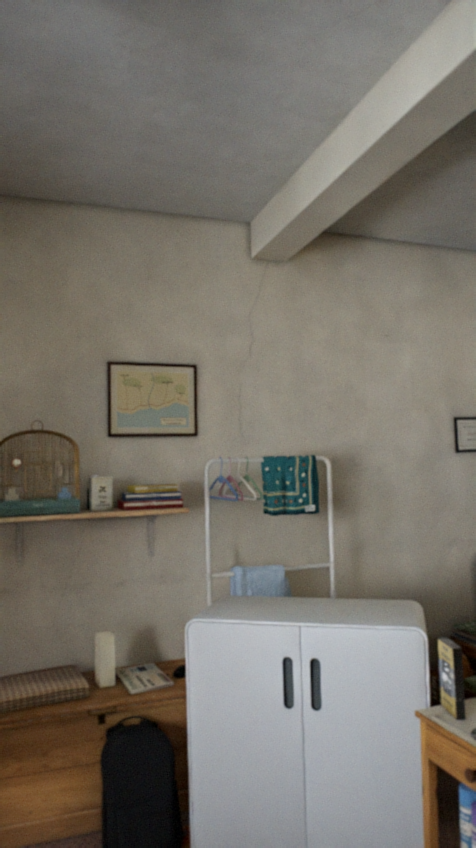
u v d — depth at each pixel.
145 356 2.917
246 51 1.823
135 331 2.908
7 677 2.442
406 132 1.950
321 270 3.281
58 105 2.069
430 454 3.448
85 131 2.240
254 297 3.134
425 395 3.462
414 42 1.789
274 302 3.172
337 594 3.188
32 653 2.654
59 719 2.223
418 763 1.851
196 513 2.954
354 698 1.912
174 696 2.376
